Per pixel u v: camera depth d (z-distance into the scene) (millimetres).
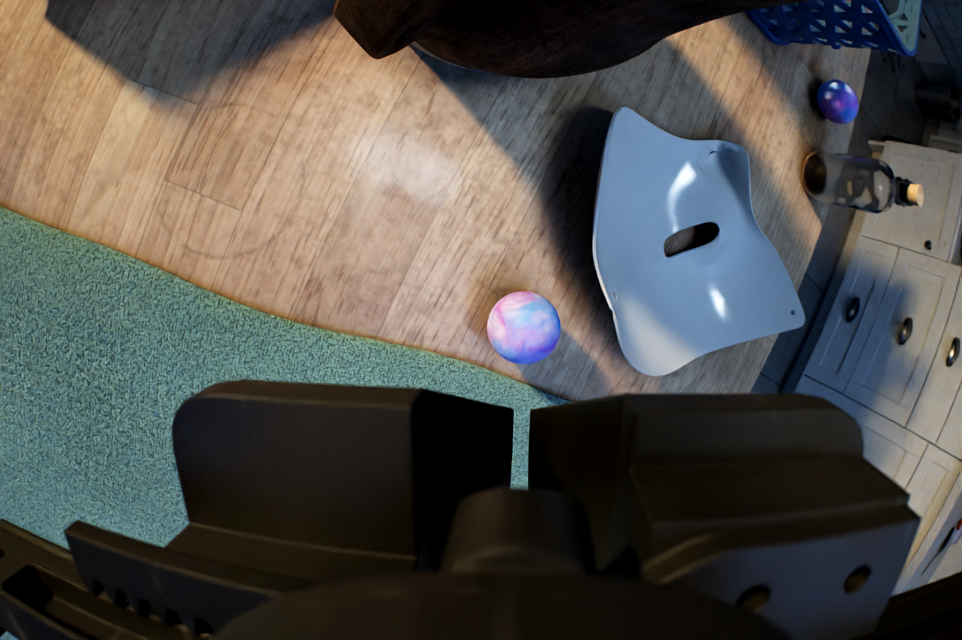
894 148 1468
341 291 251
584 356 309
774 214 330
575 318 299
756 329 320
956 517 1074
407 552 54
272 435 53
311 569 51
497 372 293
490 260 271
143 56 179
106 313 207
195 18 182
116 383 219
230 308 229
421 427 56
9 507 208
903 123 1689
